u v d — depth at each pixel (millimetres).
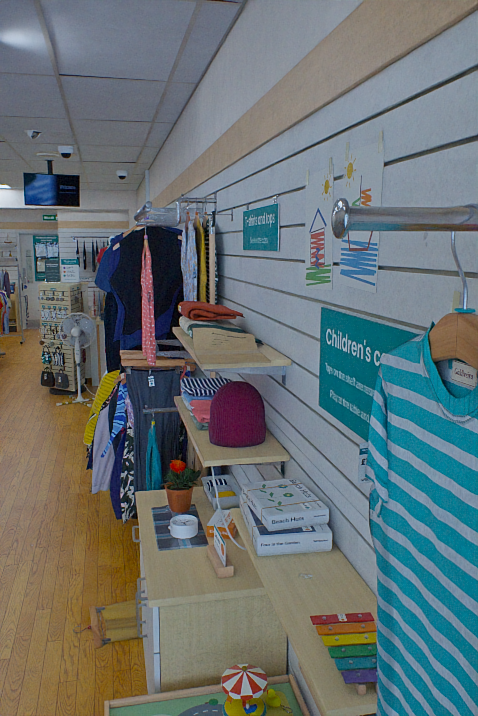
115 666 2787
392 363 640
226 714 1755
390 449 658
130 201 10498
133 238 3608
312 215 1649
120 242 3594
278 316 2021
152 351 2950
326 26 1554
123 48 2910
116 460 3659
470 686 519
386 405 679
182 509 2524
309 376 1730
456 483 525
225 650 1998
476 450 496
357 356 1371
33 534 4056
